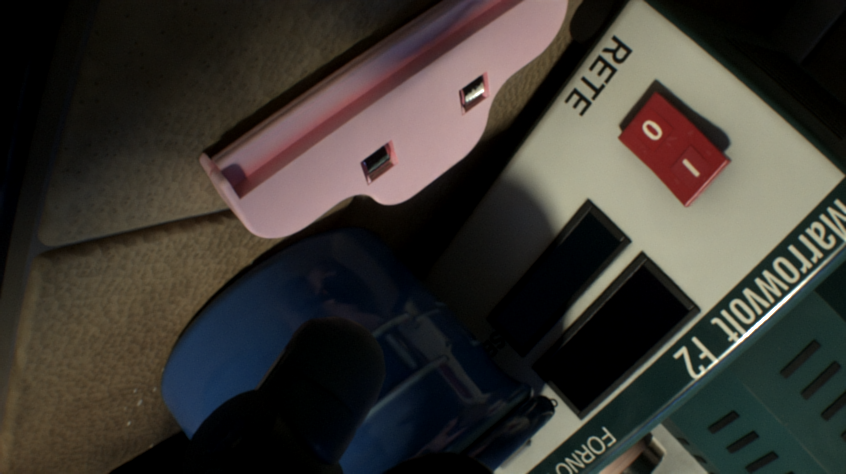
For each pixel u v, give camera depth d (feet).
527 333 0.901
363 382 0.362
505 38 0.622
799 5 1.816
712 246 0.742
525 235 0.877
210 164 0.517
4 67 0.415
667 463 2.413
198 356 0.696
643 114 0.740
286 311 0.691
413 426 0.649
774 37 1.877
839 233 0.660
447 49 0.583
